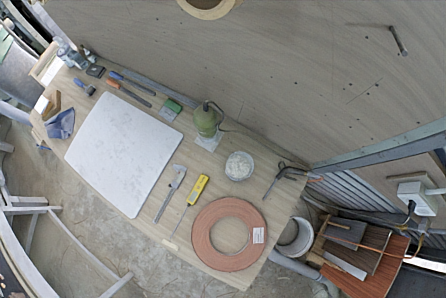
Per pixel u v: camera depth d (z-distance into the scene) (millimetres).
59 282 1215
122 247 1349
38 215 1362
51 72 809
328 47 207
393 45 133
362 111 269
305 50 237
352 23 150
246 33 269
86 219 1387
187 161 650
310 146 518
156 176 626
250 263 560
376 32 137
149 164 634
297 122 444
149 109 691
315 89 302
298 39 226
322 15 167
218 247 589
